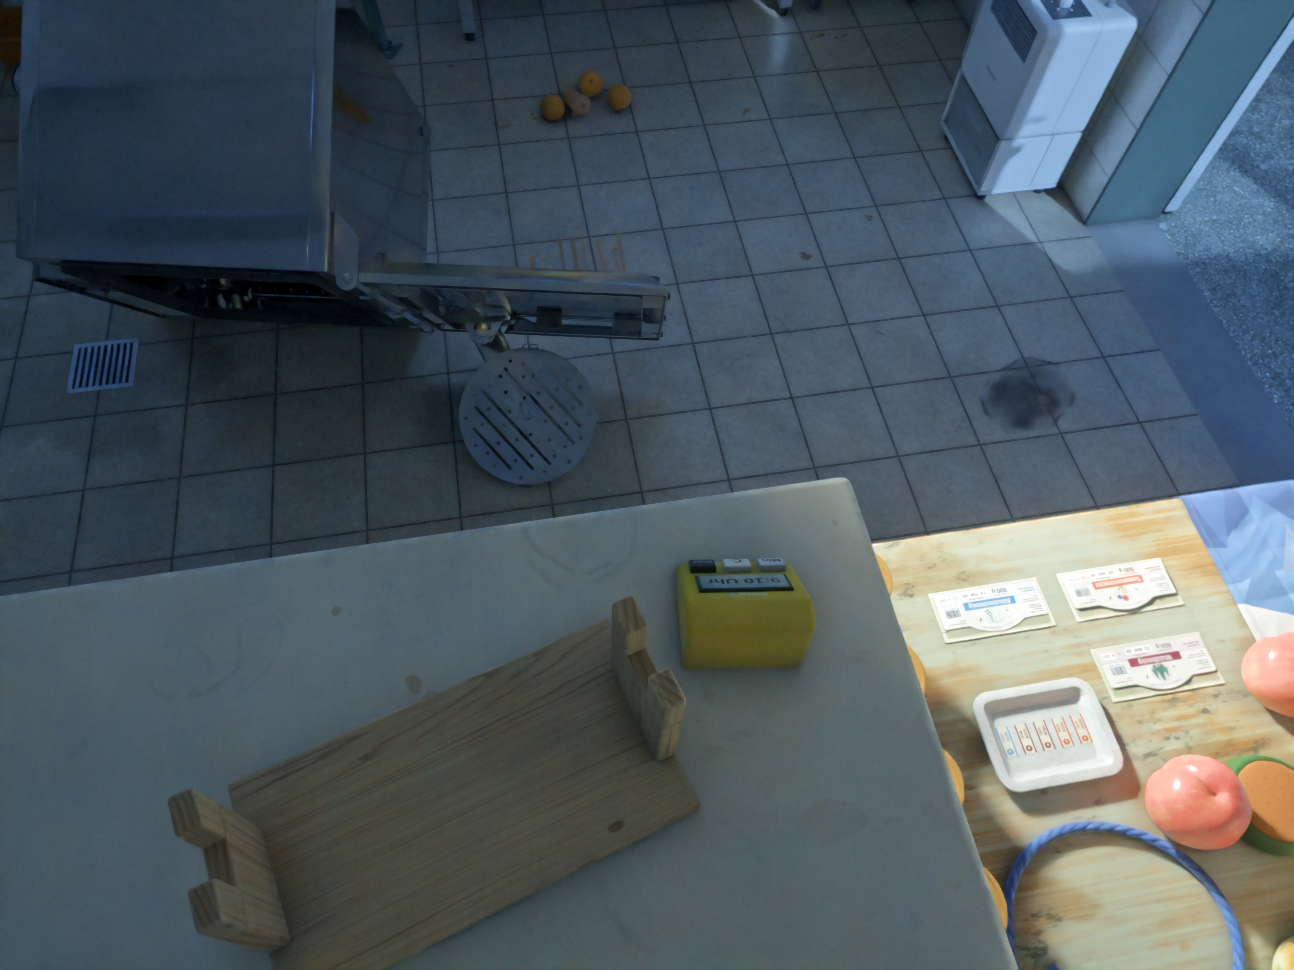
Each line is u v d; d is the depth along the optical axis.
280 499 2.027
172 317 2.276
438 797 0.494
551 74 2.820
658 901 0.482
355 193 1.698
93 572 1.924
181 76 1.552
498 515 2.021
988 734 0.924
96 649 0.544
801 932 0.476
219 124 1.554
